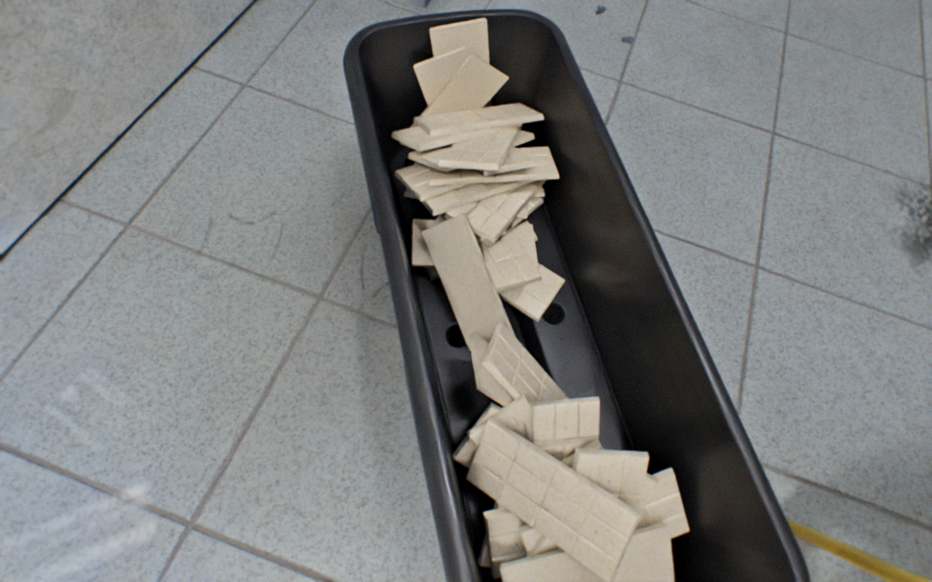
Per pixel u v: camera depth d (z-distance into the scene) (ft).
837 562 1.769
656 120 2.605
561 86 1.759
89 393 1.754
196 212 2.101
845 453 1.942
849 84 2.886
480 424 1.441
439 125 1.807
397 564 1.628
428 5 2.806
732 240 2.324
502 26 1.805
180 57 2.339
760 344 2.107
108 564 1.549
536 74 1.923
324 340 1.922
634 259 1.491
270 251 2.059
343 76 2.513
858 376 2.090
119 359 1.814
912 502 1.887
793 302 2.213
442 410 1.664
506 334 1.587
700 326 2.115
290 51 2.548
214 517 1.632
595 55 2.770
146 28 2.117
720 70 2.823
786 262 2.302
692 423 1.348
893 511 1.866
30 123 1.825
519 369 1.543
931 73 3.007
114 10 1.957
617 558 1.212
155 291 1.937
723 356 2.066
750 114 2.696
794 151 2.611
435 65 1.795
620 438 1.697
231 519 1.634
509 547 1.381
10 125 1.765
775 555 1.133
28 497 1.603
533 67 1.916
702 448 1.324
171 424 1.739
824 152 2.630
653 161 2.482
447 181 1.736
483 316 1.703
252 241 2.070
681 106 2.668
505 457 1.367
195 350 1.856
